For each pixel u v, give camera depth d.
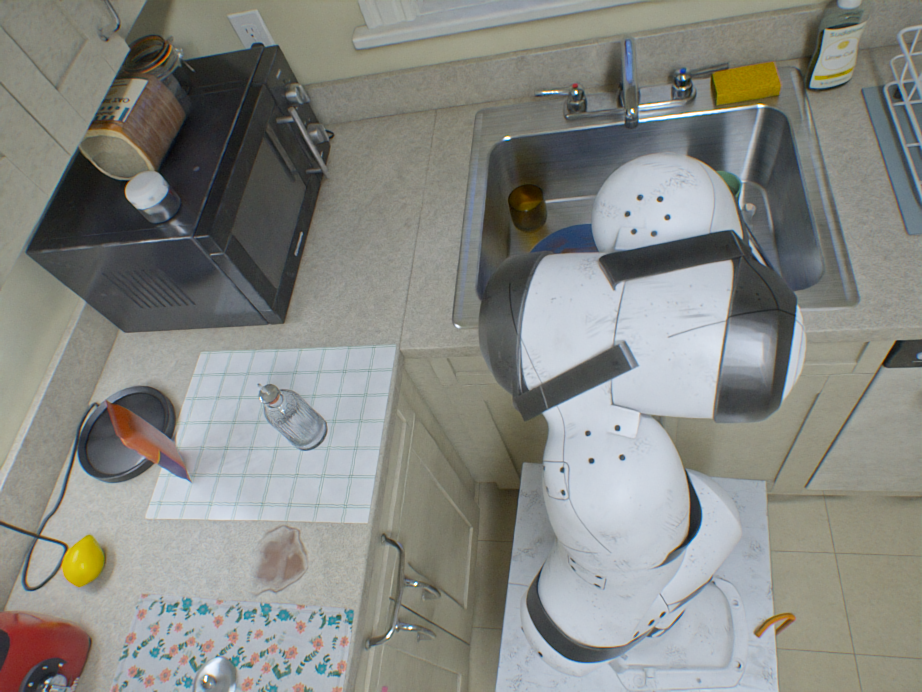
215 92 1.197
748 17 1.203
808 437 1.338
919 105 1.125
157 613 0.994
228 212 1.052
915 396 1.162
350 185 1.384
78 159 1.194
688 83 1.234
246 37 1.347
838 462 1.445
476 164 1.319
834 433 1.310
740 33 1.223
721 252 0.426
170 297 1.166
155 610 0.997
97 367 1.270
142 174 1.014
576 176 1.403
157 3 1.308
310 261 1.298
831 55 1.138
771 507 1.716
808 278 1.086
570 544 0.488
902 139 1.068
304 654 0.910
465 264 1.194
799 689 1.504
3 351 1.102
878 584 1.571
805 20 1.190
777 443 1.396
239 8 1.300
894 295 0.968
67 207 1.125
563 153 1.357
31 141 0.793
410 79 1.381
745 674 0.887
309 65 1.399
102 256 1.076
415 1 1.252
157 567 1.035
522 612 0.658
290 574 0.975
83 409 1.233
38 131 0.803
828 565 1.617
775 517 1.701
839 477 1.519
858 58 1.220
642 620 0.615
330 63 1.390
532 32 1.284
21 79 0.783
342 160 1.432
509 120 1.363
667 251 0.427
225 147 1.106
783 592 1.610
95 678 0.967
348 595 0.938
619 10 1.229
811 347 1.063
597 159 1.360
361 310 1.202
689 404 0.416
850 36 1.106
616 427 0.437
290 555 0.990
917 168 1.062
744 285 0.400
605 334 0.415
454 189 1.303
